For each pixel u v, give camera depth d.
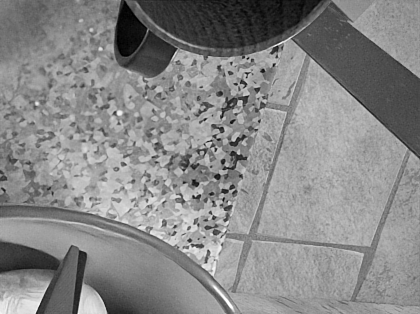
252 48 0.348
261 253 1.634
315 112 1.541
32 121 0.436
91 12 0.422
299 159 1.571
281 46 0.455
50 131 0.441
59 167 0.450
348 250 1.686
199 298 0.412
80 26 0.423
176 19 0.349
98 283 0.463
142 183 0.466
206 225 0.488
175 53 0.353
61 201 0.458
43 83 0.430
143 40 0.350
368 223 1.670
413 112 0.611
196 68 0.448
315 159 1.580
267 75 0.460
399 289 1.758
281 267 1.659
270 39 0.349
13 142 0.438
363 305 1.732
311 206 1.620
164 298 0.444
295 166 1.575
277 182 1.579
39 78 0.428
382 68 0.661
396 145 1.614
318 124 1.552
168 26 0.340
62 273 0.175
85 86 0.436
